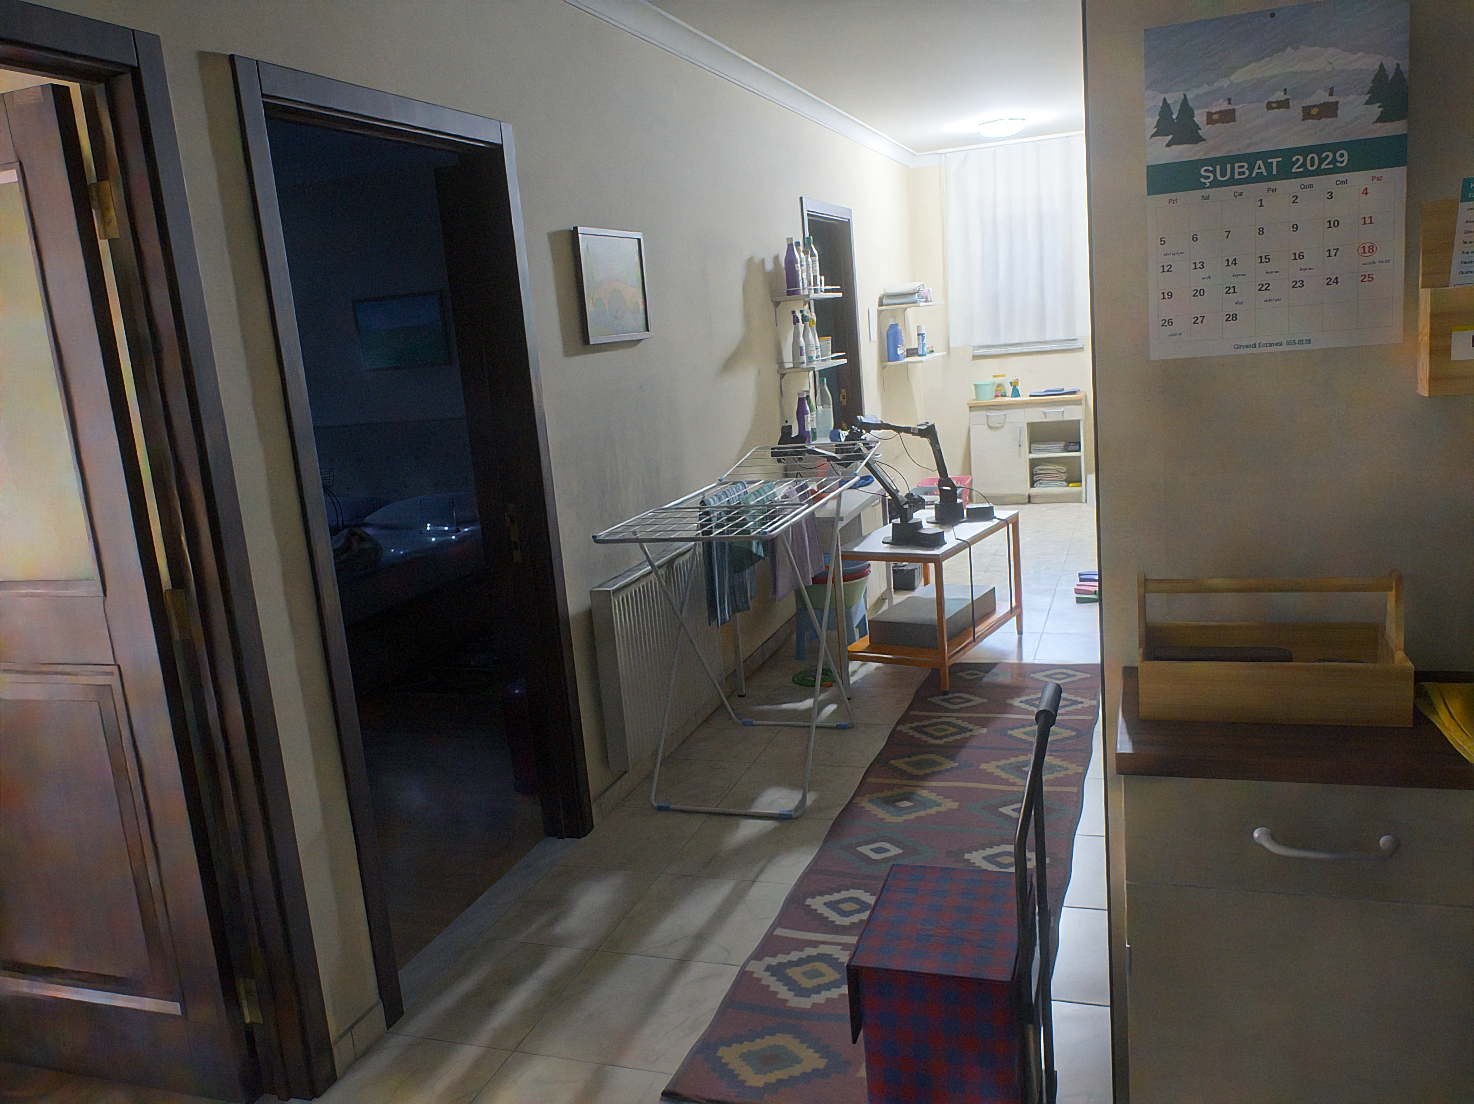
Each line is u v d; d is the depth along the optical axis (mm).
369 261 6746
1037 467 8666
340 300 6866
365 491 6965
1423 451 1509
